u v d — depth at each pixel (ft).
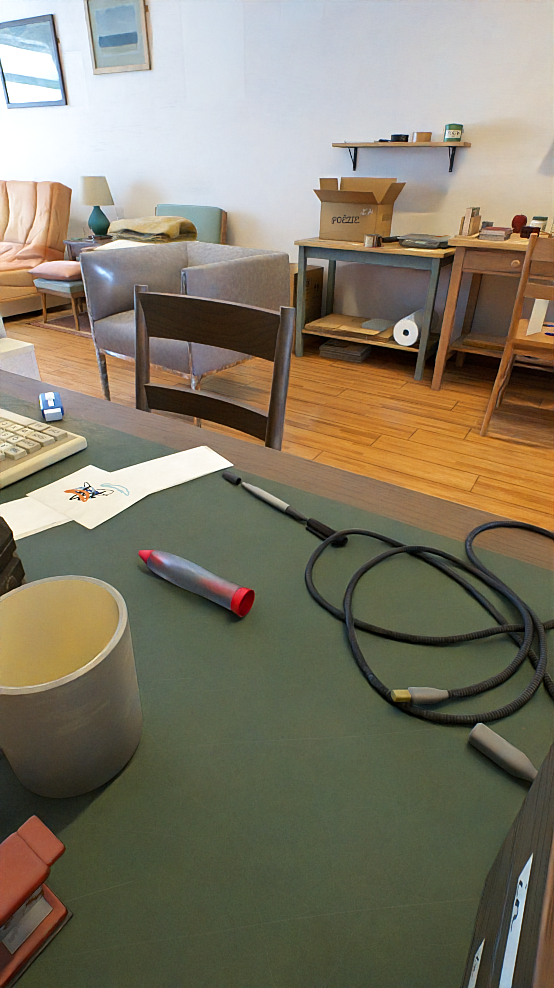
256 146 11.364
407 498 1.812
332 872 0.838
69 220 15.145
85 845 0.866
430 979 0.729
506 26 8.407
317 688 1.137
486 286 10.235
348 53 9.704
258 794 0.941
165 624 1.290
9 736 0.822
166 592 1.388
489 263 8.276
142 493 1.798
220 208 12.146
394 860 0.854
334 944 0.760
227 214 12.445
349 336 10.566
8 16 13.165
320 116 10.431
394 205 10.450
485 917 0.707
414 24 9.008
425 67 9.195
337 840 0.878
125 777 0.964
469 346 9.772
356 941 0.763
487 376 10.392
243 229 12.401
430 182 9.942
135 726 0.977
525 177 9.149
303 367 10.685
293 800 0.933
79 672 0.785
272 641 1.249
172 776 0.967
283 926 0.777
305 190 11.235
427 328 9.579
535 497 6.496
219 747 1.017
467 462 7.260
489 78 8.806
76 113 13.394
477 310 10.513
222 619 1.307
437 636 1.246
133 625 1.285
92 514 1.688
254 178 11.706
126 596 1.372
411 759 1.002
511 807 0.929
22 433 2.025
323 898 0.808
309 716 1.078
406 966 0.740
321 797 0.938
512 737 1.045
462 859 0.857
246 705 1.098
